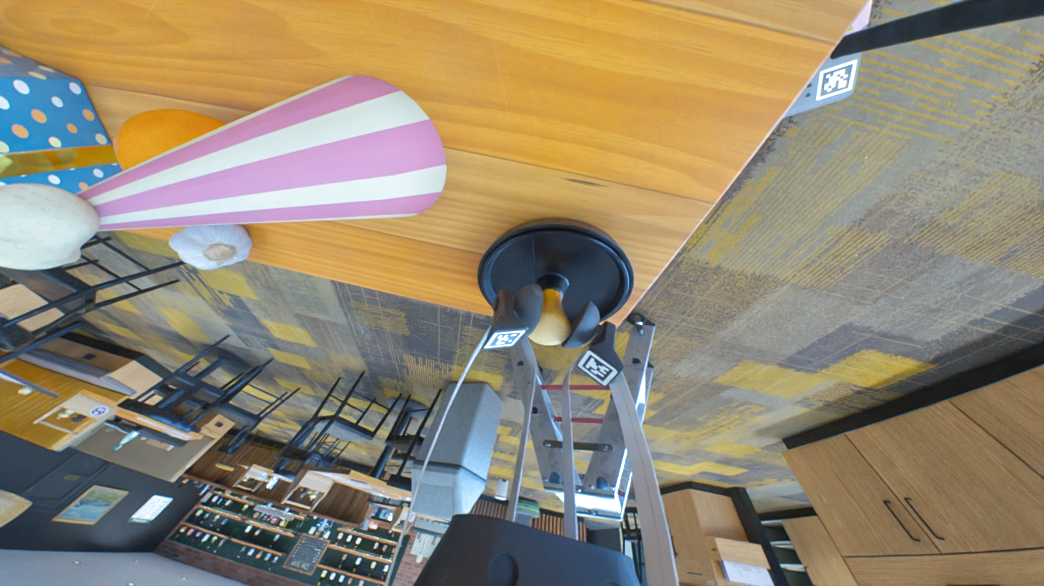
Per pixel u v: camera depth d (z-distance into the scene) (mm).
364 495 5225
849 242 812
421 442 1817
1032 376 881
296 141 107
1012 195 642
